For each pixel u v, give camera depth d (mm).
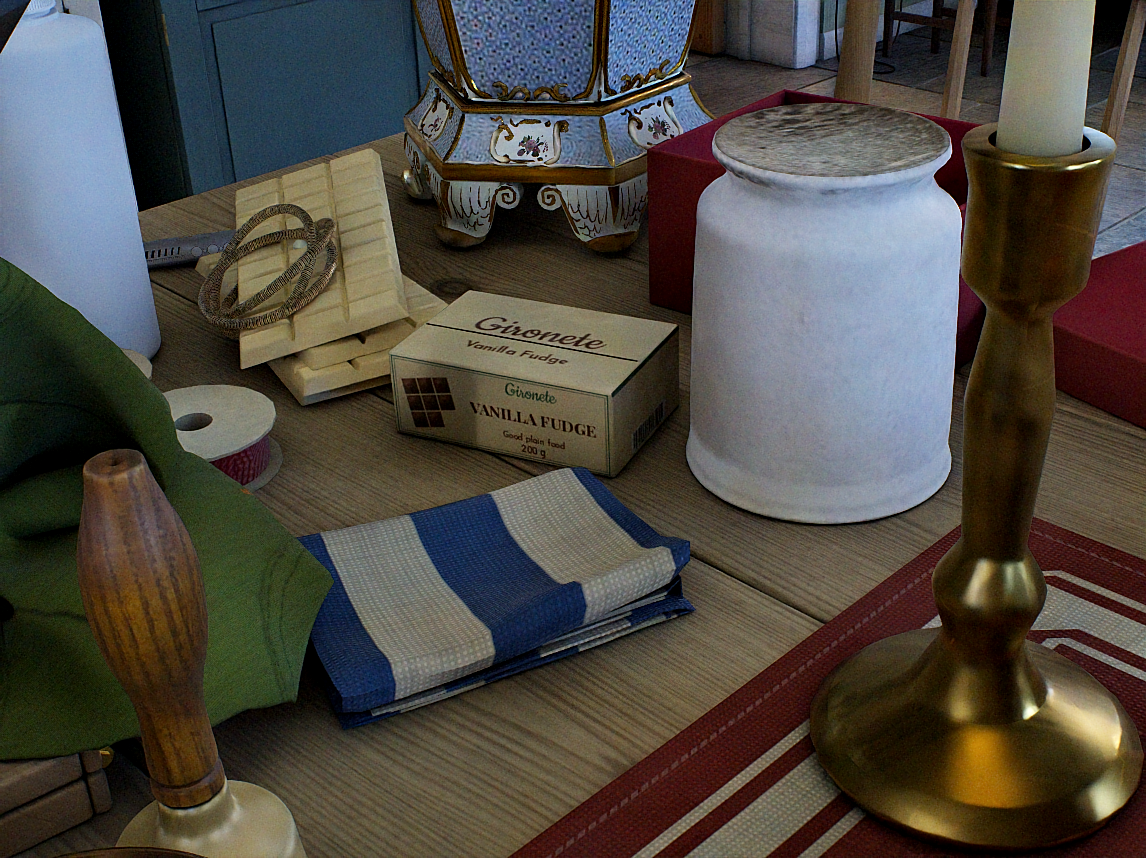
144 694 329
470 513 558
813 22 3862
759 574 544
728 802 439
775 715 473
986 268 372
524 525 556
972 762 423
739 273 541
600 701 485
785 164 536
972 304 672
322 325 674
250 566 467
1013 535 411
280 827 363
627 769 456
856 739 440
